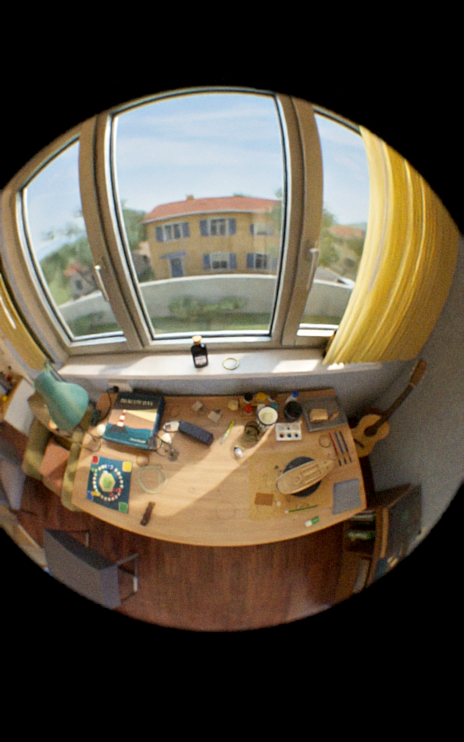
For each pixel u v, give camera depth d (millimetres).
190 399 816
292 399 708
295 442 623
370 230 211
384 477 653
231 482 531
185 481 538
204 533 380
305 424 676
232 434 679
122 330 610
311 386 803
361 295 365
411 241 161
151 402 740
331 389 793
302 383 778
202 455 617
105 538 591
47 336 580
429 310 299
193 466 584
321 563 375
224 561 576
